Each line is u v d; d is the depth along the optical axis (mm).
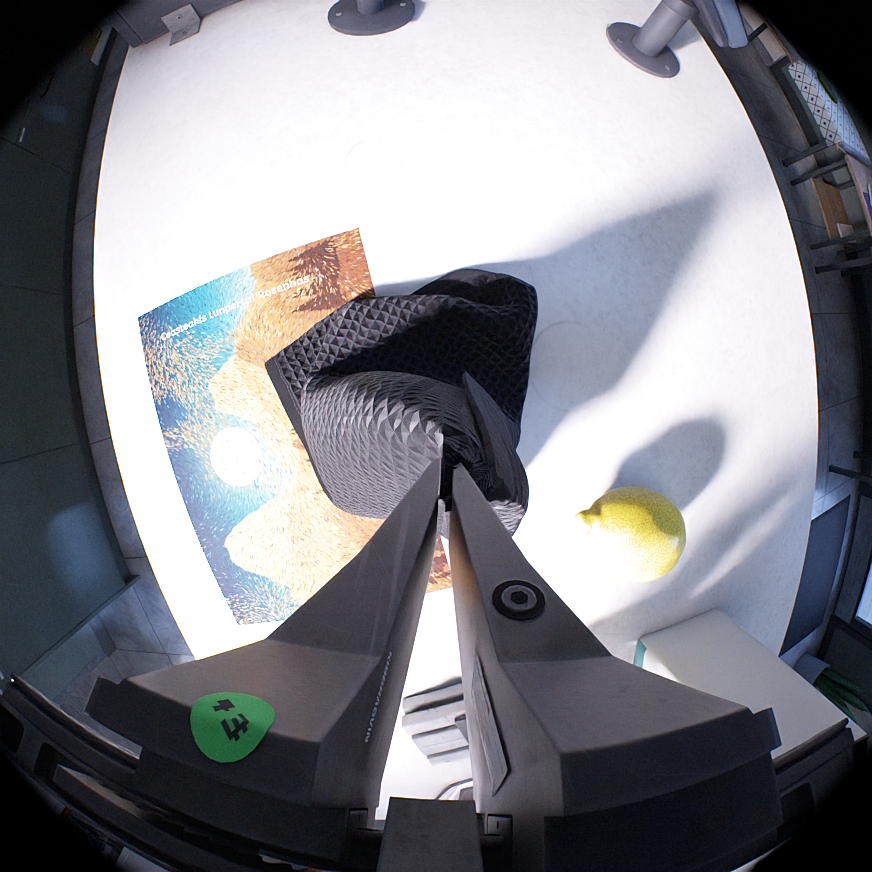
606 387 293
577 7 225
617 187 267
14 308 705
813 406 310
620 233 274
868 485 1326
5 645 484
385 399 142
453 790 362
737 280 284
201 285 263
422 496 80
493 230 270
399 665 62
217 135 240
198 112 233
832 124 651
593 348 288
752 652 249
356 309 257
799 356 299
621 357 290
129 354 267
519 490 114
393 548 65
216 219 255
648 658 306
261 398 280
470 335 262
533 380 289
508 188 265
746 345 294
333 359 263
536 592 56
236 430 282
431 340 268
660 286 282
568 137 258
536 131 257
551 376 289
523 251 274
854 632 1297
